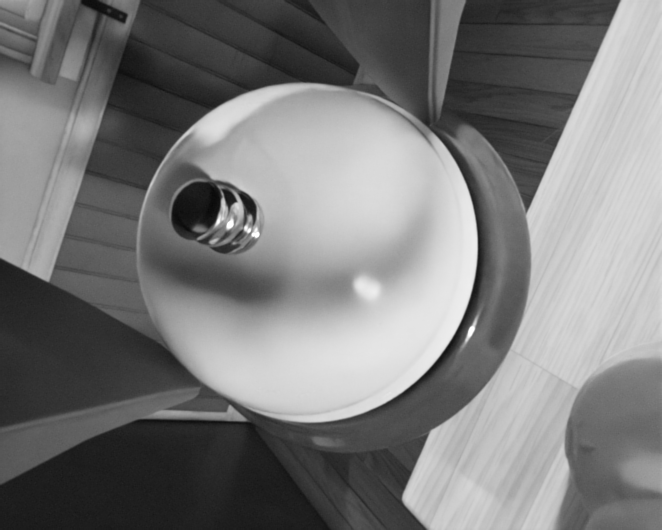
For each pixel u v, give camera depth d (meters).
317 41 1.655
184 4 1.422
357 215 0.084
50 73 1.150
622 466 0.175
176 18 1.423
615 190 0.267
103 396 0.077
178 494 1.481
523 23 1.440
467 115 1.520
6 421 0.060
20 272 0.090
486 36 1.529
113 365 0.086
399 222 0.086
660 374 0.183
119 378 0.084
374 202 0.085
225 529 1.420
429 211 0.089
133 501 1.393
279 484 1.698
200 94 1.519
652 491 0.168
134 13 1.363
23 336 0.075
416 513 0.315
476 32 1.561
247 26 1.528
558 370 0.269
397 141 0.091
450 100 1.581
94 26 1.339
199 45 1.475
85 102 1.370
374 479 1.497
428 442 0.319
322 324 0.084
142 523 1.333
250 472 1.701
